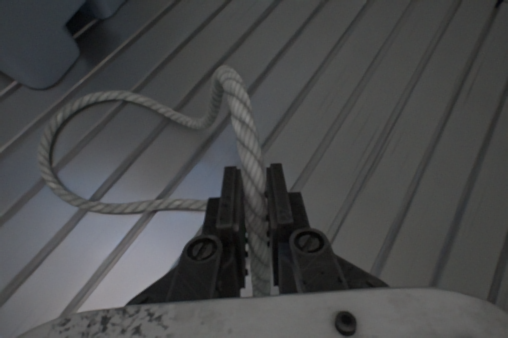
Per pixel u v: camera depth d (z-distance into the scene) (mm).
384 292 54
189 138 344
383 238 317
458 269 311
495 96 402
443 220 330
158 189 318
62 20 332
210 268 80
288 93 378
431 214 332
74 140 332
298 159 344
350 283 81
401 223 327
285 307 53
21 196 305
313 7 439
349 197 345
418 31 437
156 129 349
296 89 381
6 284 274
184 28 405
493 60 427
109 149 331
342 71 398
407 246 316
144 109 353
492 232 329
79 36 391
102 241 294
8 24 281
